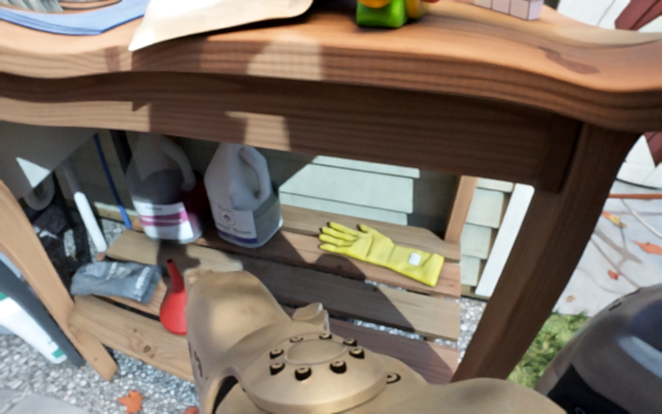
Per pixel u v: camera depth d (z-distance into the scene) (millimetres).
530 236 276
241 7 211
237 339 131
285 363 91
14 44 244
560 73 158
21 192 669
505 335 312
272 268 853
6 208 556
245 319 142
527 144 216
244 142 277
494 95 175
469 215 941
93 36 267
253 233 871
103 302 774
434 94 215
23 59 247
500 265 1000
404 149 243
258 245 900
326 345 98
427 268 821
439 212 961
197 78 255
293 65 196
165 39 191
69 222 1364
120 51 219
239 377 100
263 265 861
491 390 61
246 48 197
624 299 178
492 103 208
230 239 908
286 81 238
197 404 870
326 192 1030
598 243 1280
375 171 939
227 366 110
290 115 252
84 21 307
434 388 79
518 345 316
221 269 853
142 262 874
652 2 1309
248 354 108
